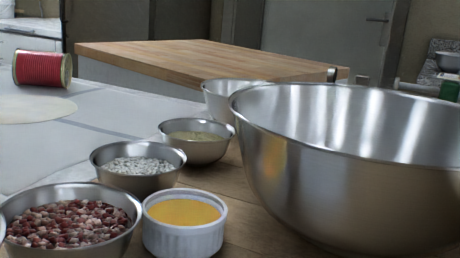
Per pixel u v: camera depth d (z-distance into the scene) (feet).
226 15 9.279
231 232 1.704
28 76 3.465
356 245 1.356
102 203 1.556
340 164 1.221
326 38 10.034
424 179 1.180
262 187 1.498
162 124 2.354
